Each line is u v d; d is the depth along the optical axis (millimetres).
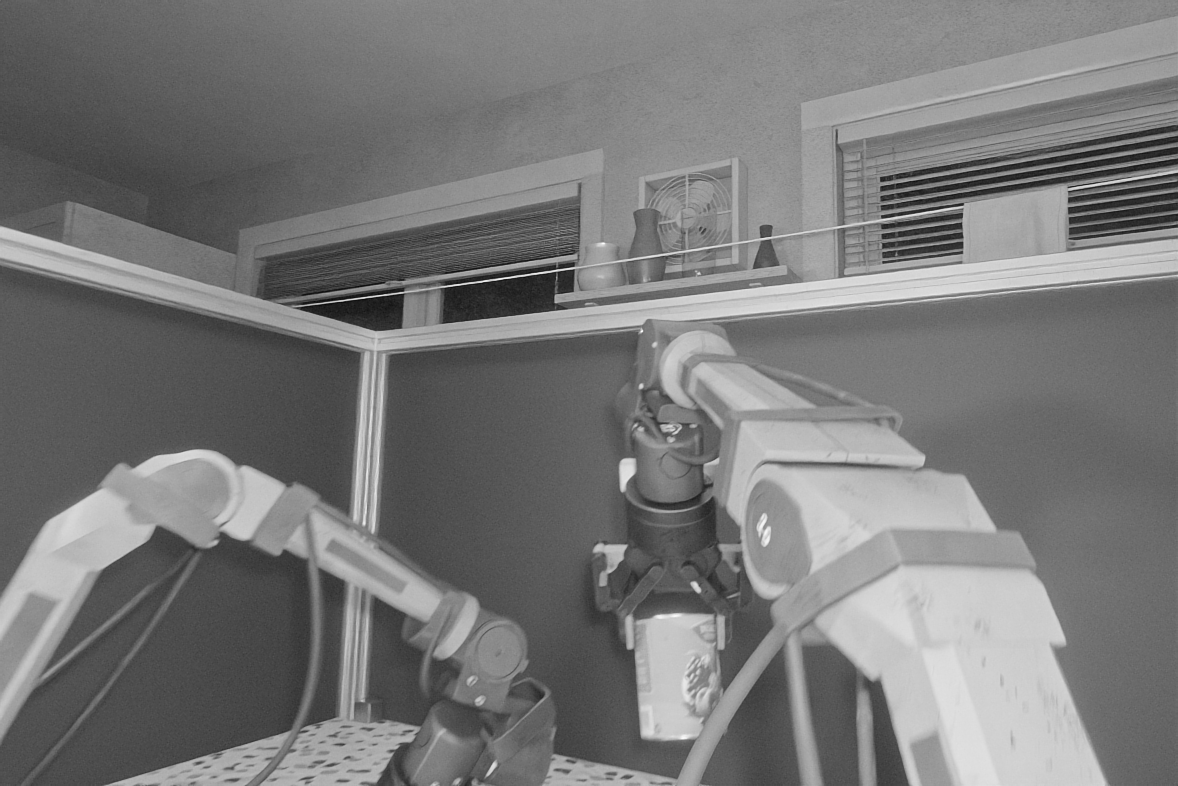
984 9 1774
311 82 2368
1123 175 1609
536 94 2370
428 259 2509
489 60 2225
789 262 1914
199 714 1227
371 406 1522
